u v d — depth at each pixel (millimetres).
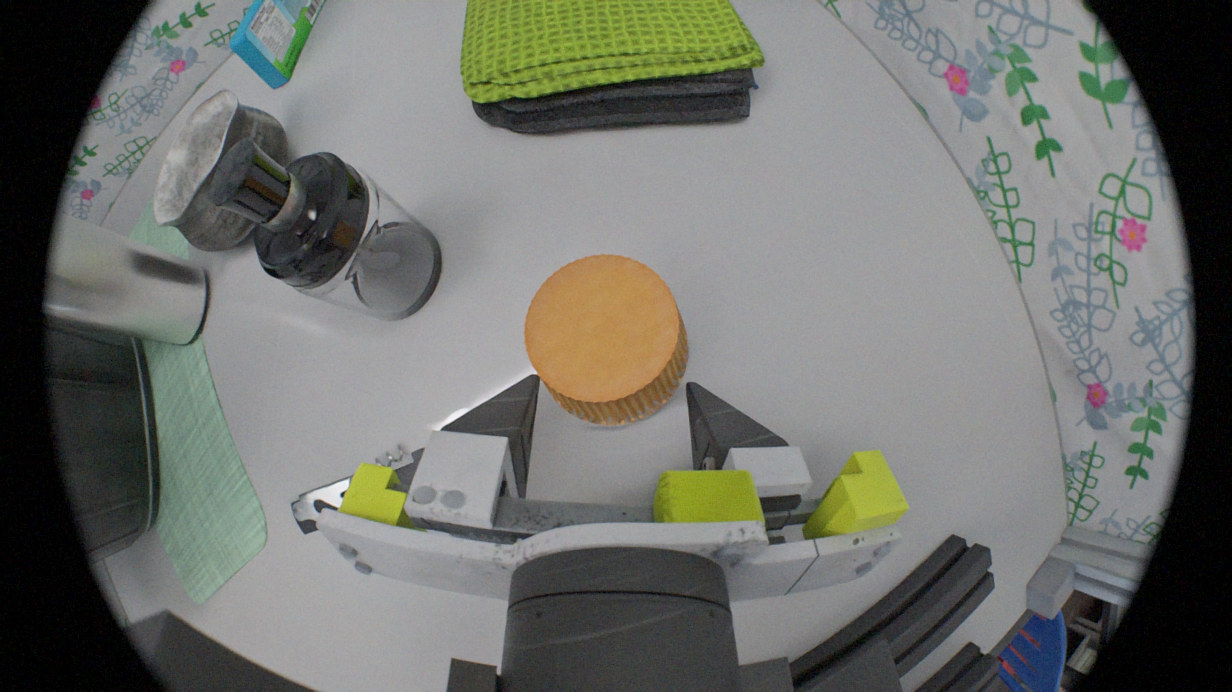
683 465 187
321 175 108
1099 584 107
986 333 196
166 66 166
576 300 143
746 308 196
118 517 114
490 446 105
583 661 55
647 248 200
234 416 187
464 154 206
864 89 216
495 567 83
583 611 64
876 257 200
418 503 87
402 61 218
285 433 186
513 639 65
